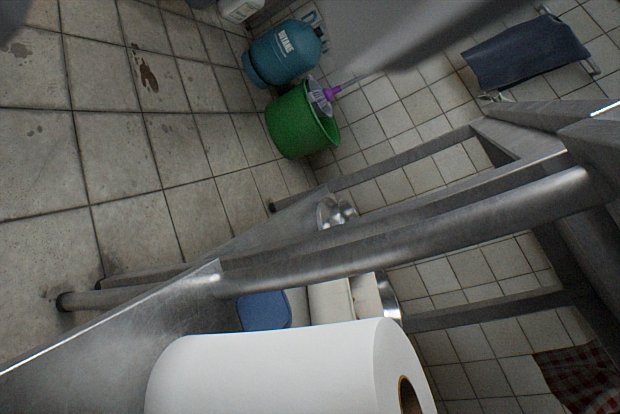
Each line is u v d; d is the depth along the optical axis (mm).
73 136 793
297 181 1541
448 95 1408
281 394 184
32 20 884
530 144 355
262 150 1455
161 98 1138
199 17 1697
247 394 197
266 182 1336
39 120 744
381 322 205
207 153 1159
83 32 1018
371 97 1626
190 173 1038
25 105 736
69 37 961
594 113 237
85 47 992
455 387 1112
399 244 262
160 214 857
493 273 1146
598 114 234
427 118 1444
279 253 407
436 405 1131
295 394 180
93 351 238
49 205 649
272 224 771
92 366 230
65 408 200
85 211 704
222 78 1538
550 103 384
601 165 182
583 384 497
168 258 792
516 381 1005
